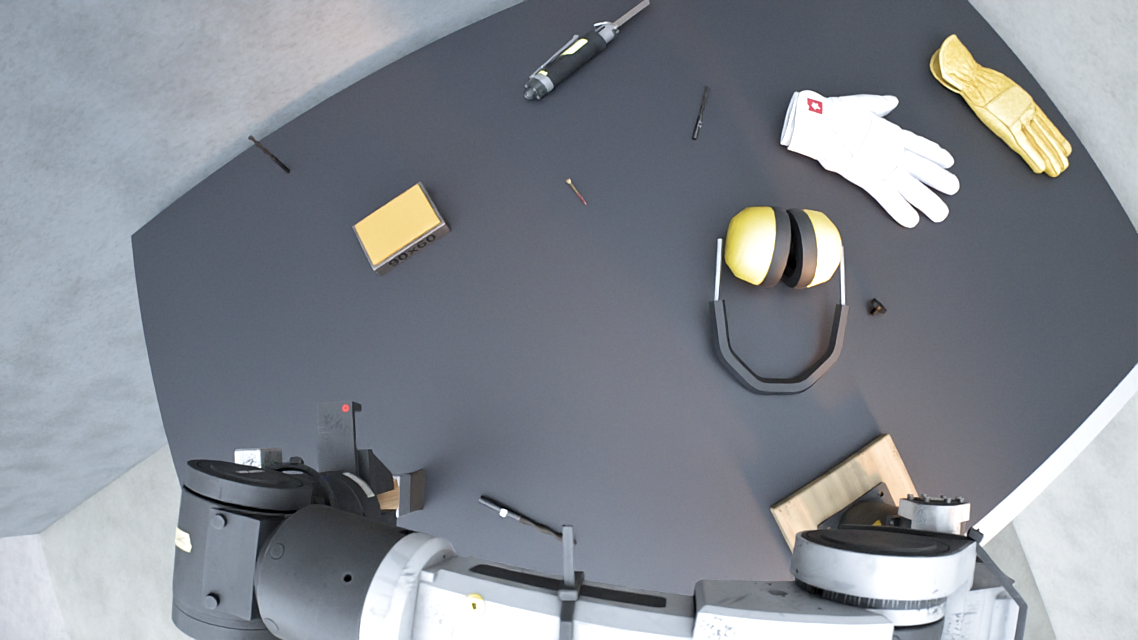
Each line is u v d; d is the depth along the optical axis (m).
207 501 0.162
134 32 0.418
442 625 0.147
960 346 0.511
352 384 0.555
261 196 0.621
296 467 0.241
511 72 0.628
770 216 0.476
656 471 0.513
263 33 0.533
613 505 0.509
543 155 0.597
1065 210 0.533
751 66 0.607
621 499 0.509
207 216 0.624
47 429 0.930
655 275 0.556
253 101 0.618
